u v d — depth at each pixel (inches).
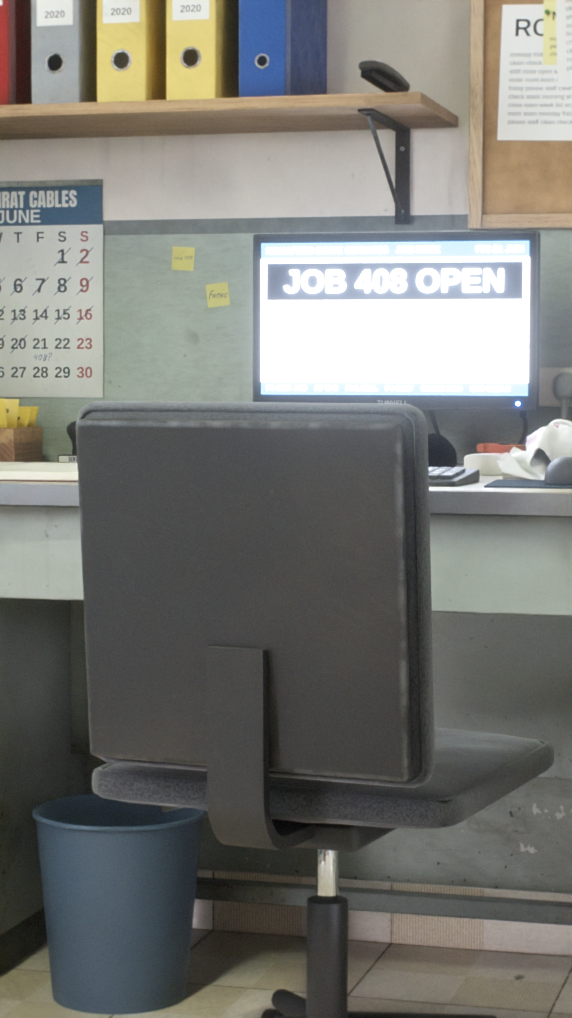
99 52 125.88
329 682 92.37
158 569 94.89
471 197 131.37
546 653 129.48
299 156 135.00
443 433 133.62
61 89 126.67
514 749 105.04
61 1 126.33
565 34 129.53
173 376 138.06
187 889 122.26
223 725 93.94
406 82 128.03
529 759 104.05
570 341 131.20
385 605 90.81
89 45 128.16
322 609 92.00
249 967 130.47
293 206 135.29
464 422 133.23
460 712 131.10
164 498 94.26
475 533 108.50
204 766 96.72
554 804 133.17
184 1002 123.12
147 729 96.29
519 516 107.87
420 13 132.43
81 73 126.77
